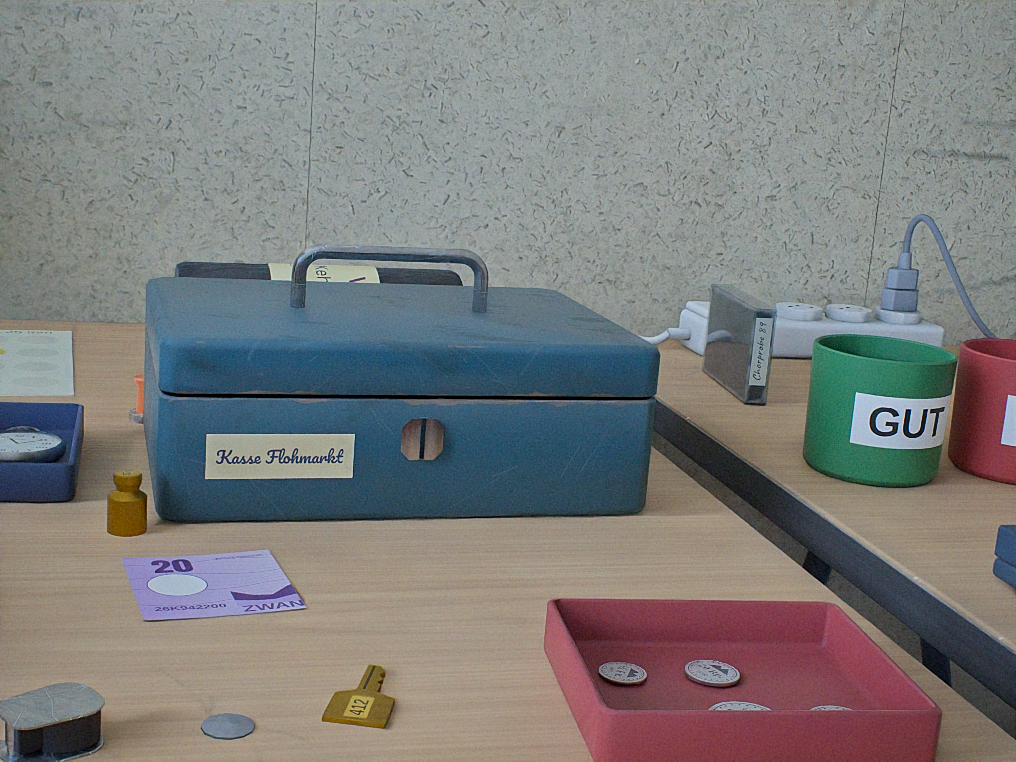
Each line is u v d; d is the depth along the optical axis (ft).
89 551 2.043
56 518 2.170
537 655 1.804
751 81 4.122
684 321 3.918
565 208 4.074
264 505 2.211
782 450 2.908
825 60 4.163
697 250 4.202
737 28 4.075
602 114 4.037
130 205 3.779
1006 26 4.279
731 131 4.143
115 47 3.679
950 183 4.354
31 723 1.424
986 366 2.769
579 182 4.066
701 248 4.204
